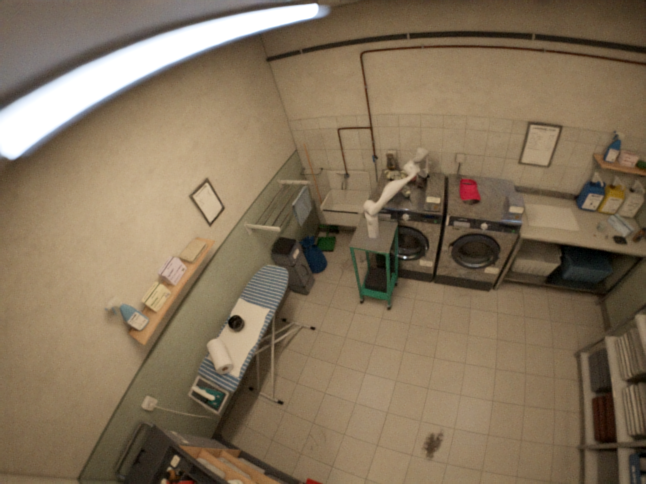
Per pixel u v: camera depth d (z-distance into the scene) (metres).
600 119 1.293
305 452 1.877
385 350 2.356
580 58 1.099
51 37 0.141
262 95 2.110
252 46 1.846
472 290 2.515
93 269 1.089
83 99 0.292
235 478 1.250
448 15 1.318
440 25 1.394
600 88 1.152
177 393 1.660
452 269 2.386
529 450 1.405
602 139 1.375
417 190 2.183
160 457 1.203
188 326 1.746
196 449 1.360
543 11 1.020
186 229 1.648
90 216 1.046
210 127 1.676
